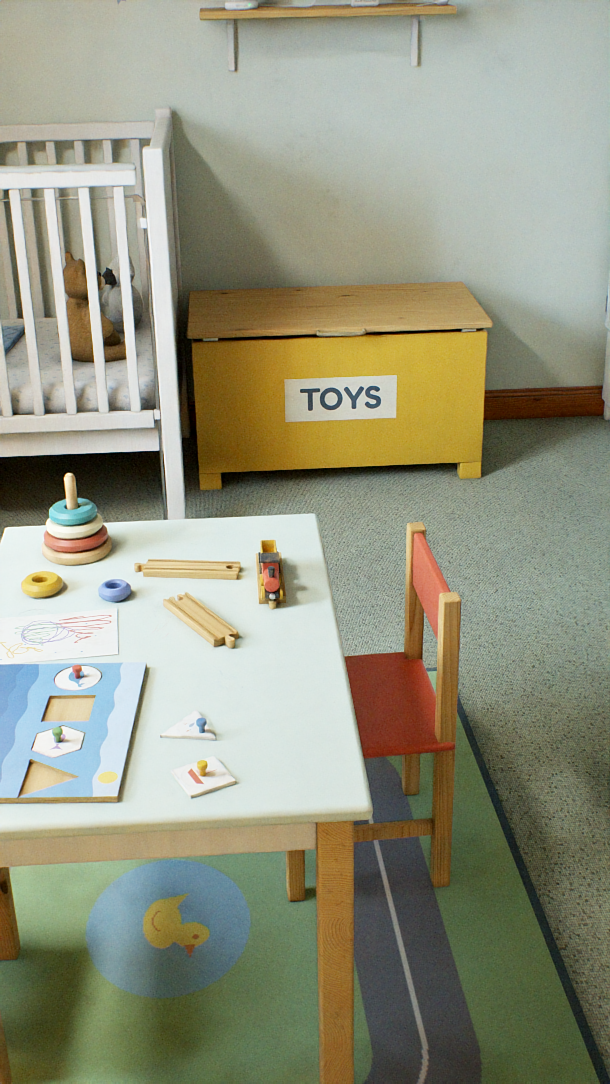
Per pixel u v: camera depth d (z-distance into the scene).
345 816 1.419
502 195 3.677
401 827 1.977
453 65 3.513
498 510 3.346
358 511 3.356
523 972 1.863
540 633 2.762
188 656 1.716
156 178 2.832
